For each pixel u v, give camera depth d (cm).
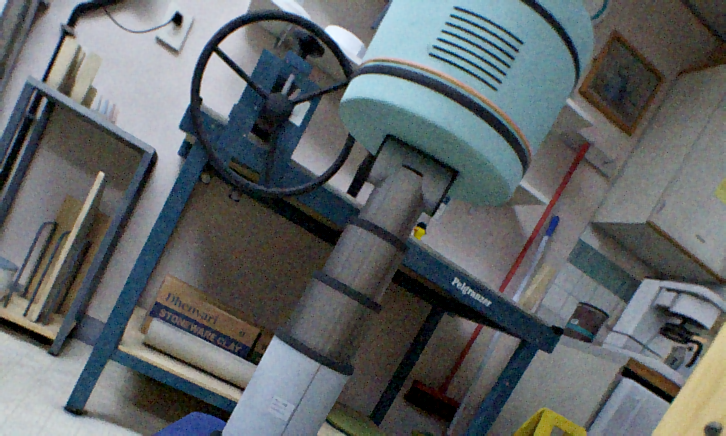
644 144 231.0
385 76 83.7
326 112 203.4
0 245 190.6
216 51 121.6
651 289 210.4
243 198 204.9
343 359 98.0
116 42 182.2
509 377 169.4
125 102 187.5
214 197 202.4
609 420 192.0
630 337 211.4
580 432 180.3
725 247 221.4
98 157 190.2
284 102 126.2
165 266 205.0
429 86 80.2
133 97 187.7
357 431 184.7
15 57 177.0
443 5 80.3
